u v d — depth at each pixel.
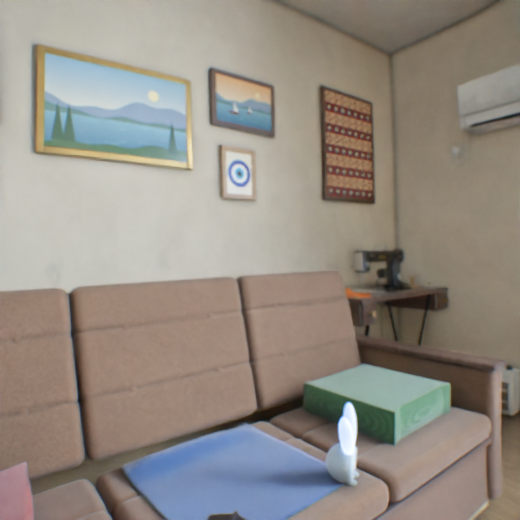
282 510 0.909
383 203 2.930
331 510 0.910
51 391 1.104
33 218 1.555
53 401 1.102
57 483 1.304
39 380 1.093
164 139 1.873
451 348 2.691
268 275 1.683
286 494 0.975
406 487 1.053
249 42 2.205
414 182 2.888
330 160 2.561
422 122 2.819
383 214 2.929
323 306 1.814
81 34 1.662
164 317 1.360
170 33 1.915
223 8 2.102
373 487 0.999
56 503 0.951
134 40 1.806
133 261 1.798
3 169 1.489
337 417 1.378
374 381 1.506
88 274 1.681
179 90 1.922
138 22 1.816
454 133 2.631
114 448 1.162
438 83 2.705
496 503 1.508
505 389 2.274
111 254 1.739
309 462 1.129
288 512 0.901
